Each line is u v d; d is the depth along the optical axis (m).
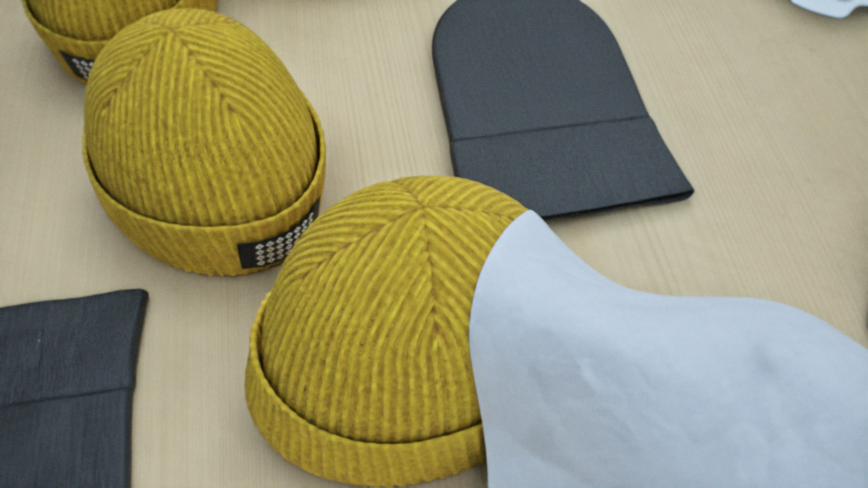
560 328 0.518
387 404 0.561
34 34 0.952
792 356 0.472
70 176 0.826
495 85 0.839
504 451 0.567
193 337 0.715
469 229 0.550
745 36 0.881
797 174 0.775
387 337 0.542
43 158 0.842
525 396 0.539
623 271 0.727
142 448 0.661
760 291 0.707
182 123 0.654
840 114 0.813
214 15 0.704
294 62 0.897
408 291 0.538
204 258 0.722
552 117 0.812
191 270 0.748
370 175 0.803
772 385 0.468
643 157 0.779
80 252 0.773
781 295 0.704
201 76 0.656
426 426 0.575
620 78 0.839
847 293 0.701
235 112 0.662
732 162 0.787
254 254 0.715
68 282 0.755
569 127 0.804
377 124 0.840
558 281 0.539
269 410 0.610
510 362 0.535
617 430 0.508
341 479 0.616
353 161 0.814
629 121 0.806
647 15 0.907
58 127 0.865
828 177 0.771
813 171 0.776
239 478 0.643
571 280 0.546
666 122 0.819
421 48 0.898
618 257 0.735
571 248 0.743
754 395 0.471
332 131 0.838
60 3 0.819
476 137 0.800
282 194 0.693
